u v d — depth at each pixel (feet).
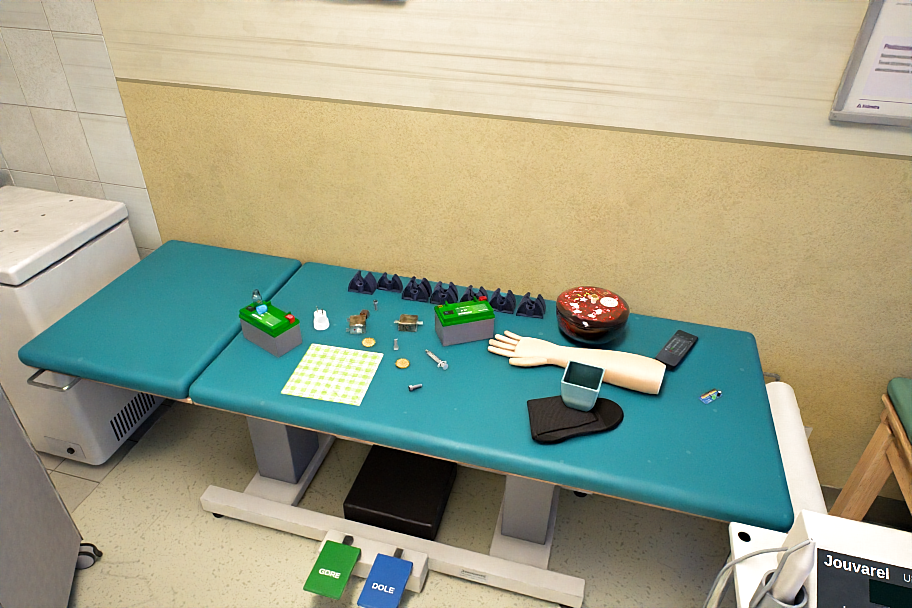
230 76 6.010
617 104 5.196
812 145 4.970
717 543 6.556
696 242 5.672
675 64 4.913
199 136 6.483
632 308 6.230
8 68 6.644
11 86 6.765
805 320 5.805
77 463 7.316
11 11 6.249
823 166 5.032
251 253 6.895
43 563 5.248
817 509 4.542
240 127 6.291
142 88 6.348
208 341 5.571
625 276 6.054
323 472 7.261
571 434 4.610
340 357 5.406
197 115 6.349
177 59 6.062
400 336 5.677
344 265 6.909
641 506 6.933
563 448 4.578
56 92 6.649
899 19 4.360
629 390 5.117
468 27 5.177
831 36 4.537
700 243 5.667
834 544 3.043
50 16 6.161
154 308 5.985
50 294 6.047
